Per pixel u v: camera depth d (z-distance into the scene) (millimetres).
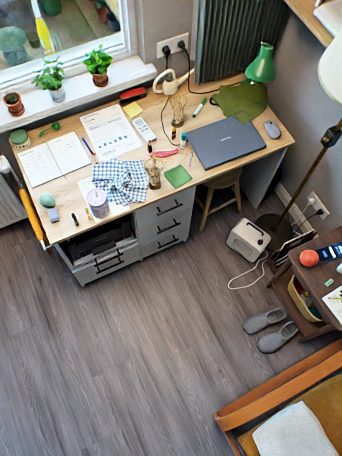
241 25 1777
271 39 1960
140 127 1910
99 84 1856
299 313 2209
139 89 1972
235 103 1986
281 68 2086
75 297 2358
